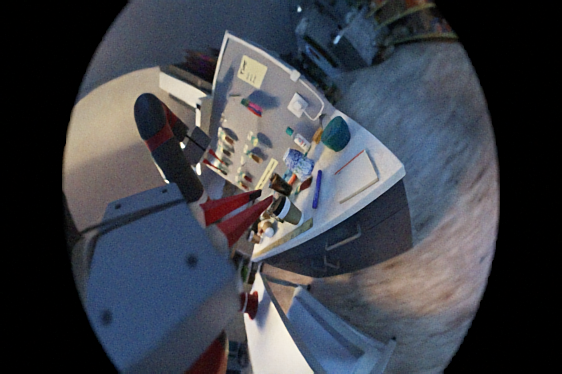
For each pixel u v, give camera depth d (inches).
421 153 17.49
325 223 10.18
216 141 27.02
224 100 19.70
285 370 7.69
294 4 43.79
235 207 5.55
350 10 36.06
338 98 91.05
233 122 23.09
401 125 26.03
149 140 5.45
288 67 14.67
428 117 14.47
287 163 17.86
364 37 38.72
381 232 11.07
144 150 24.34
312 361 7.18
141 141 21.39
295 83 16.37
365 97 53.12
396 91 29.03
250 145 26.64
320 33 81.01
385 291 16.81
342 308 24.84
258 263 97.44
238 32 35.07
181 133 10.56
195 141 12.83
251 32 42.56
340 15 48.97
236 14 24.34
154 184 36.37
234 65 14.88
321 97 17.05
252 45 12.22
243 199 5.99
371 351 8.38
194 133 12.32
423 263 10.92
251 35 44.82
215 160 31.56
